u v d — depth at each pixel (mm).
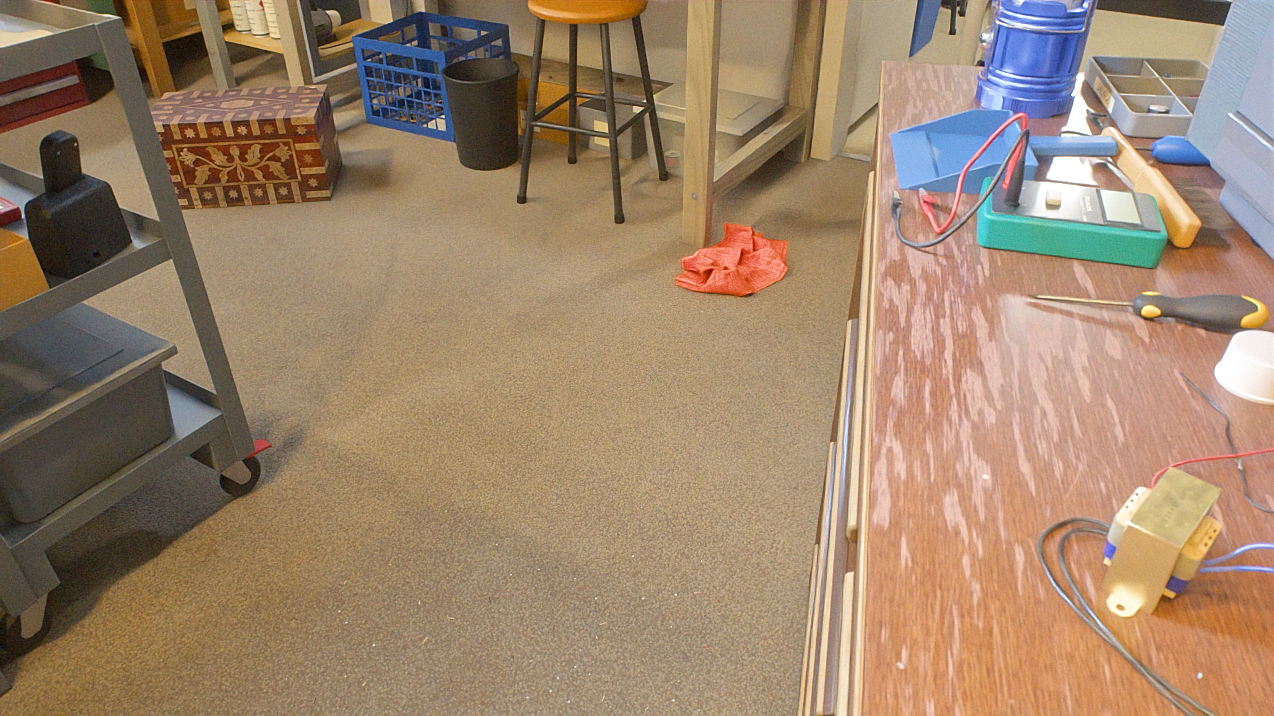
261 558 1486
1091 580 398
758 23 2677
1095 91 888
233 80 3334
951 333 555
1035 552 411
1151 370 523
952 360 532
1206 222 635
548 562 1473
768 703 1261
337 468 1661
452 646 1343
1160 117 787
